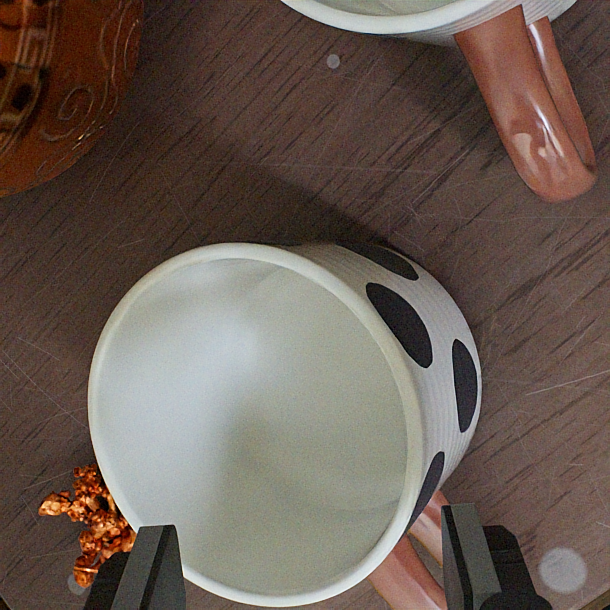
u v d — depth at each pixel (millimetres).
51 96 262
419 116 290
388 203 298
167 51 314
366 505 302
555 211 281
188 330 285
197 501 282
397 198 296
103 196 330
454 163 289
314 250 248
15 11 240
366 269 253
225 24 305
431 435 239
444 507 203
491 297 292
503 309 291
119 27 278
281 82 302
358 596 323
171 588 195
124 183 327
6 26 240
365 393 302
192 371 295
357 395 303
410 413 229
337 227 304
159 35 314
